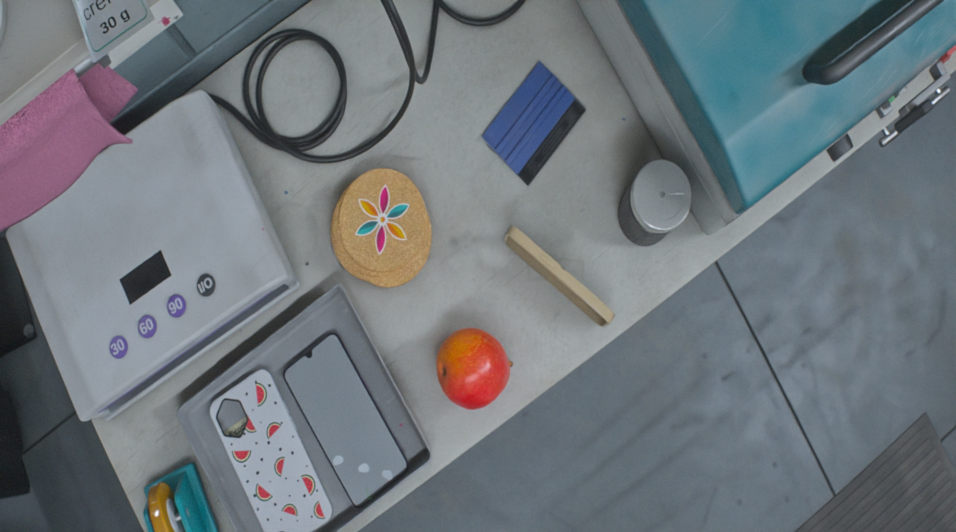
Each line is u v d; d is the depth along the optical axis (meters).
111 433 1.078
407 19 1.120
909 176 2.072
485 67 1.115
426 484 2.013
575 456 2.019
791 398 2.029
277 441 1.062
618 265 1.096
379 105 1.111
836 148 1.041
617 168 1.105
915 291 2.049
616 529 2.006
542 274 1.092
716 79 0.905
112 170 1.003
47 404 2.024
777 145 0.912
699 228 1.100
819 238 2.059
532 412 2.026
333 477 1.072
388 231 1.062
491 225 1.099
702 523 2.007
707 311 2.045
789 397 2.029
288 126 1.109
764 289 2.049
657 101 1.016
